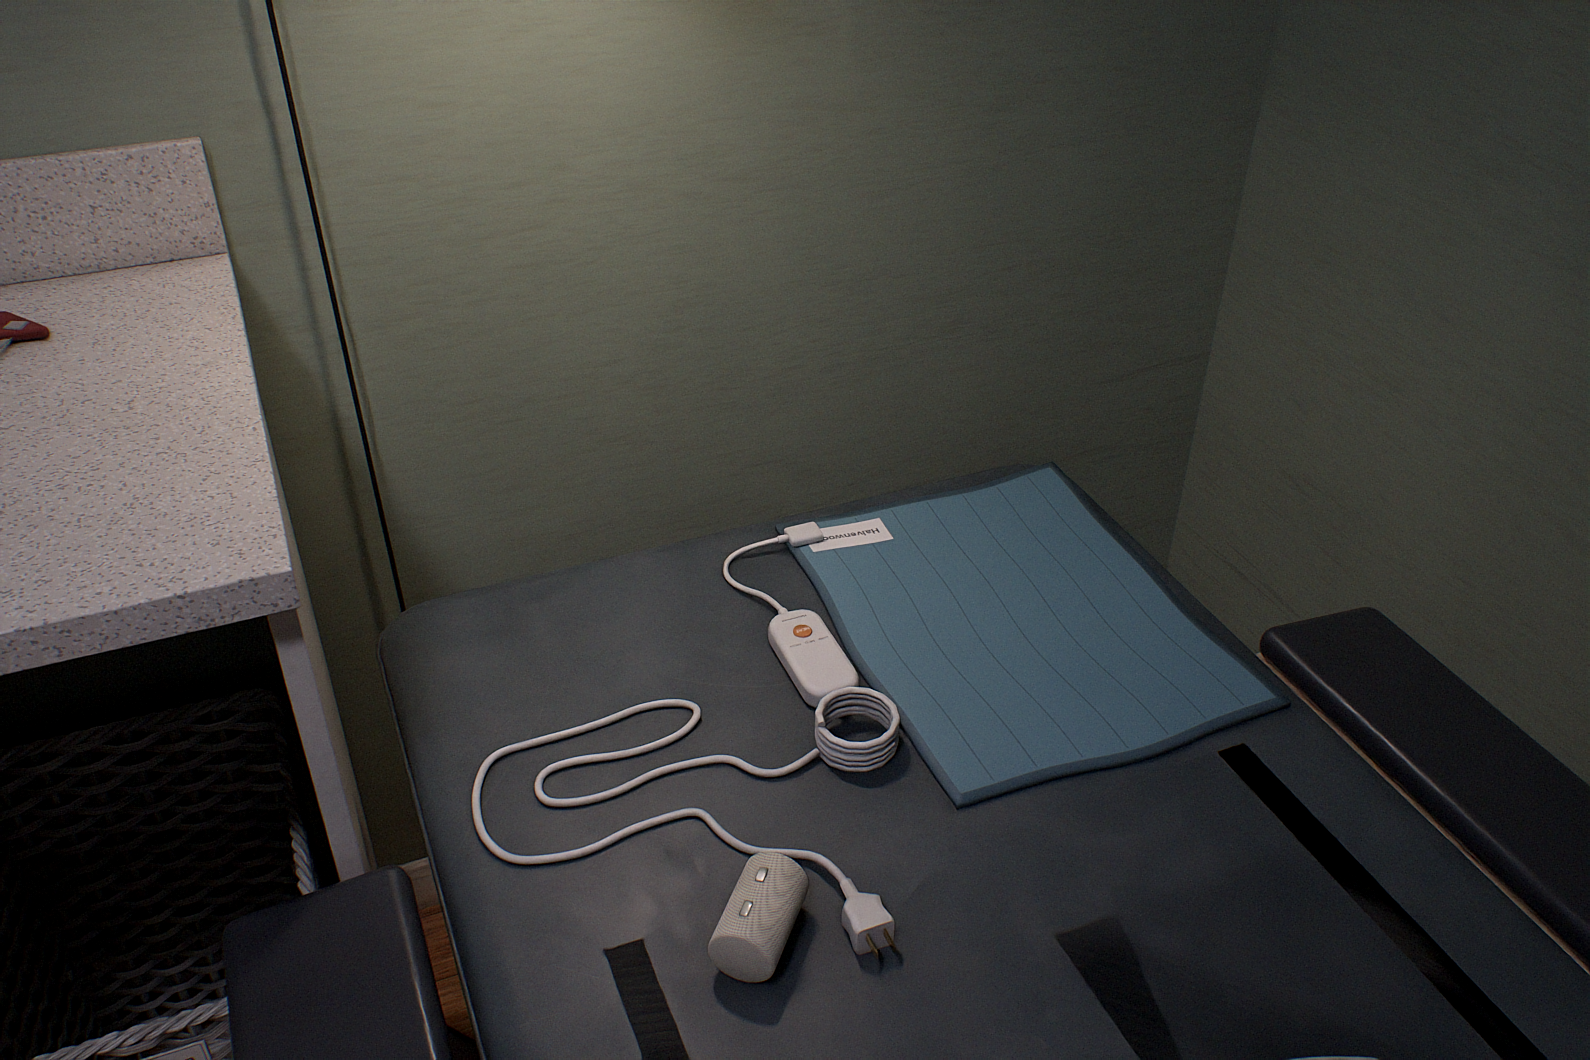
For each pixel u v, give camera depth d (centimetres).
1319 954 92.9
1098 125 149.9
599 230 134.0
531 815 102.5
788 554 129.1
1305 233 154.7
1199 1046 87.2
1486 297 133.8
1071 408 171.1
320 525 139.6
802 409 155.2
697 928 94.2
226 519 87.9
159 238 117.4
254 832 157.6
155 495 90.0
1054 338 163.9
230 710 147.4
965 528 131.7
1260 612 177.3
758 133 135.0
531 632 119.6
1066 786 105.2
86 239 115.2
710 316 144.0
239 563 84.1
